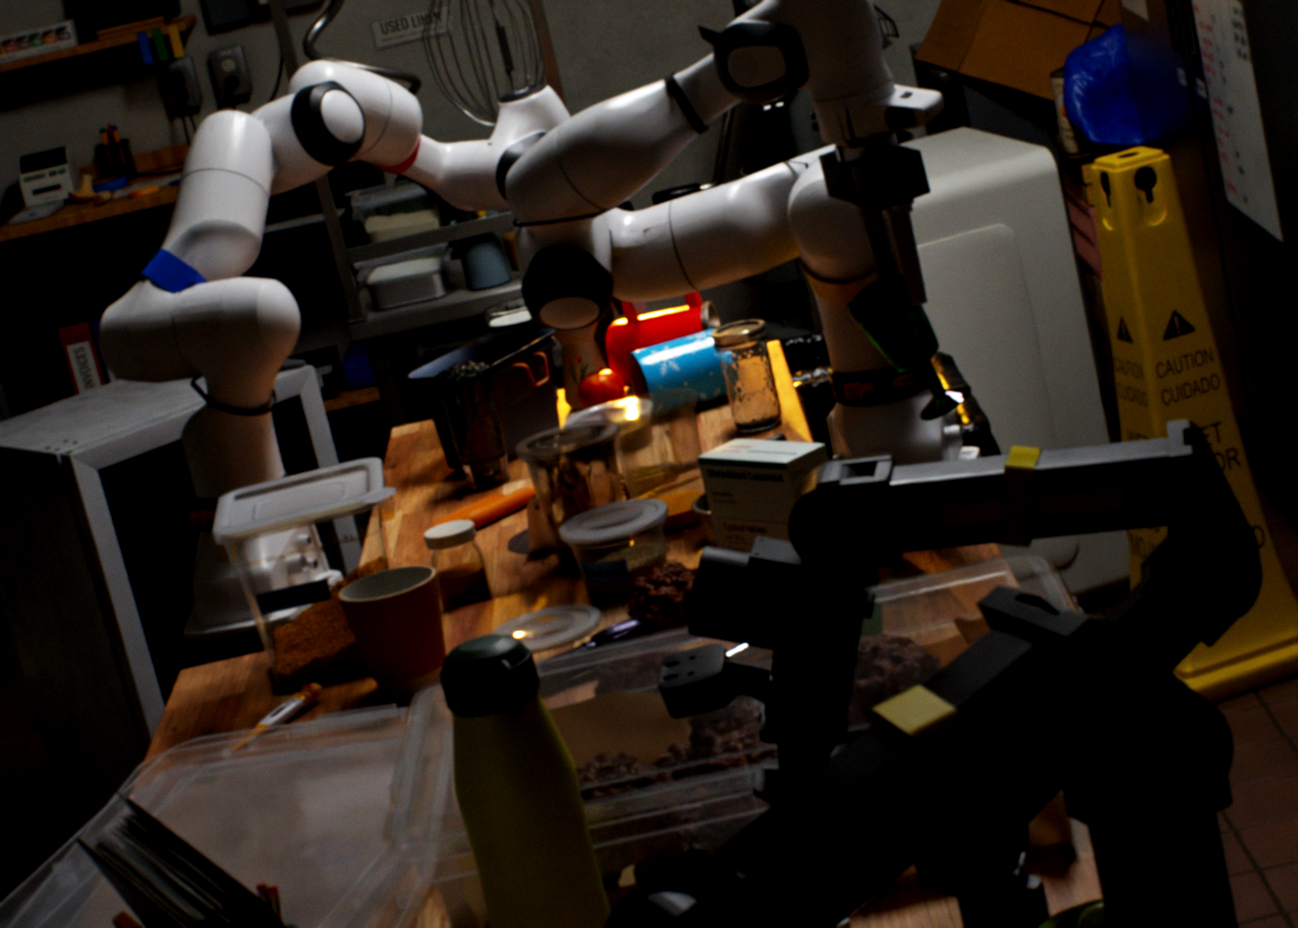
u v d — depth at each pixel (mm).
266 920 1645
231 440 3452
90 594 4891
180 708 3116
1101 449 1943
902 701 1382
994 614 1412
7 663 6886
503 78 7444
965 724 1353
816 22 3025
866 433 3336
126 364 3463
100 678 4975
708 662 2020
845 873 1339
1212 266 5750
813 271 3328
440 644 2996
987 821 1988
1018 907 2008
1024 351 5382
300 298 7578
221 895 1704
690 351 3941
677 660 2037
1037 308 5376
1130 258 4861
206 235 3482
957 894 1996
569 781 2098
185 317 3418
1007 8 6675
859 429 3345
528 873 2090
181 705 3125
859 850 1341
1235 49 5032
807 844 1329
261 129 3580
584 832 2115
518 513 3656
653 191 7543
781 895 1326
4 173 7471
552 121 3973
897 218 3082
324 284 7572
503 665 2041
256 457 3470
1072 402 5429
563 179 3214
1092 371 5427
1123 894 1431
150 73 7422
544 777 2080
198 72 7426
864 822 1338
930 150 5605
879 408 3349
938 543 1943
